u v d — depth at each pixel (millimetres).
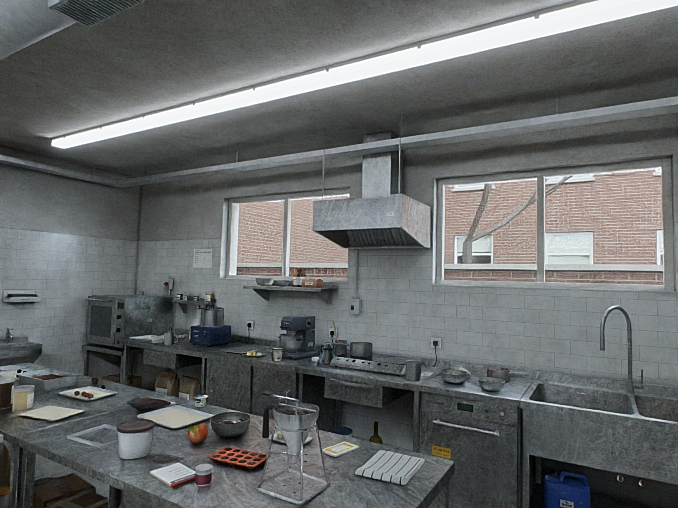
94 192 5143
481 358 3401
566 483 2625
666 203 2953
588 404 2931
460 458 2769
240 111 3279
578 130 3174
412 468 1591
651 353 2867
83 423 2000
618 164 3107
